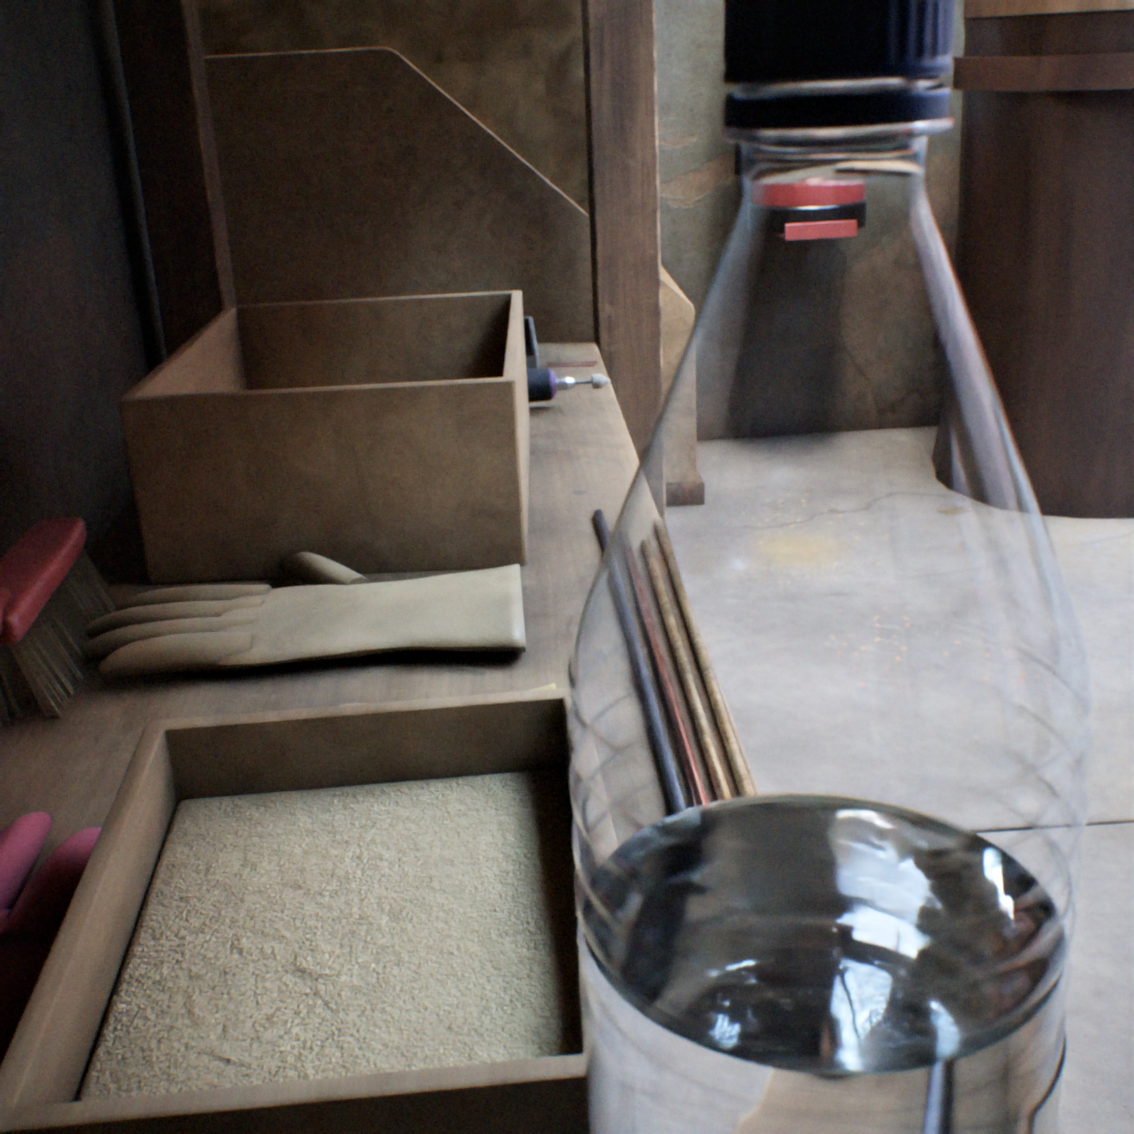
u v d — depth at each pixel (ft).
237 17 5.140
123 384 4.618
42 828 1.882
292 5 5.135
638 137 4.685
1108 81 4.746
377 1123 1.127
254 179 5.128
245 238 5.203
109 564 3.011
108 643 2.476
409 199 5.178
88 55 4.453
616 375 4.979
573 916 1.493
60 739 2.239
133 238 4.861
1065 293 5.074
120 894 1.488
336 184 5.147
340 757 1.780
